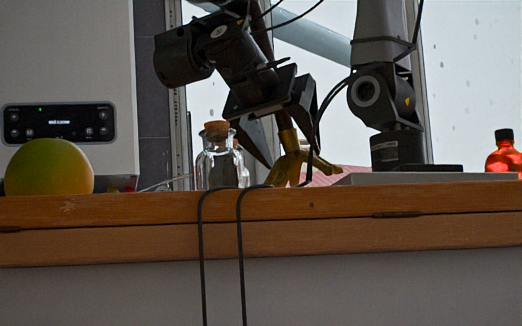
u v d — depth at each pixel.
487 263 1.315
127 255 1.233
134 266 1.258
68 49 3.068
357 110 1.419
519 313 1.308
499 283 1.312
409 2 3.572
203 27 1.601
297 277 1.281
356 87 1.425
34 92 3.030
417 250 1.307
